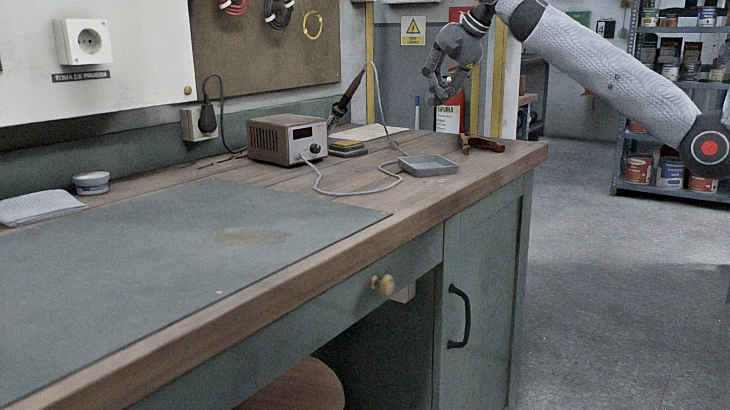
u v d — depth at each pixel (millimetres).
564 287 2702
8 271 710
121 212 933
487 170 1184
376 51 3243
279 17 1465
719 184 4010
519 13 1142
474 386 1380
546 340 2252
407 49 3128
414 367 1209
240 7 1312
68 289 659
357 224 863
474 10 1196
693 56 3906
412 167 1144
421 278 1140
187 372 580
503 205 1323
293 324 749
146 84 1043
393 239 879
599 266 2930
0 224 893
